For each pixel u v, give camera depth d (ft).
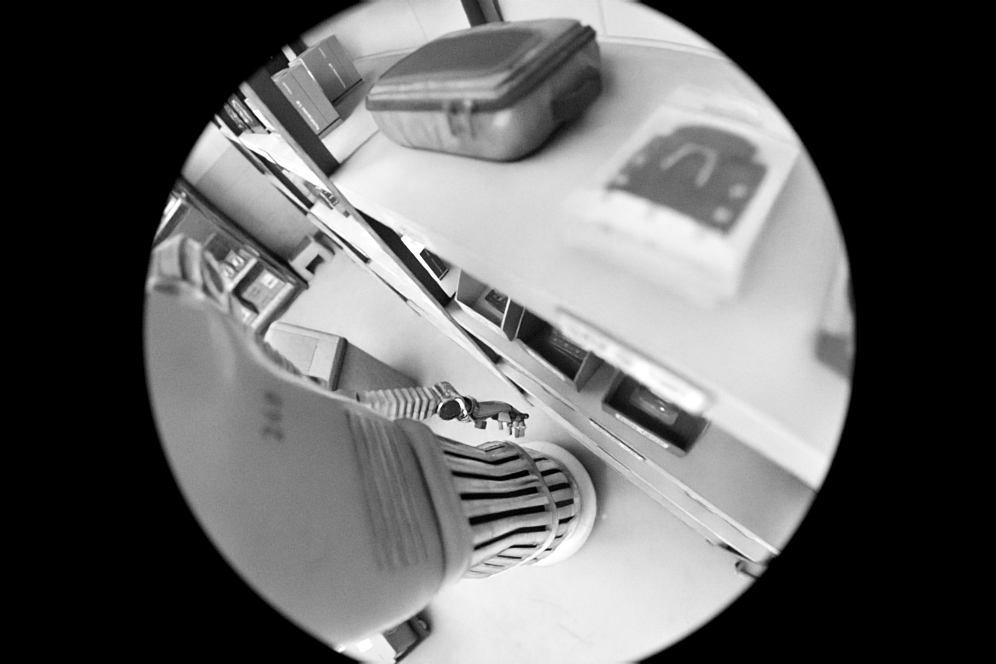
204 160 6.389
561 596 3.806
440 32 1.894
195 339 0.570
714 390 0.538
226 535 0.413
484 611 3.980
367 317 7.360
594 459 4.490
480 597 4.084
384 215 1.230
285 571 0.480
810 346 0.508
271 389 0.716
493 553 1.443
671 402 1.676
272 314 8.243
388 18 2.017
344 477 0.794
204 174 6.573
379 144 1.449
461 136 0.964
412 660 3.850
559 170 0.936
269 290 8.262
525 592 3.957
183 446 0.443
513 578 4.086
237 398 0.598
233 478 0.507
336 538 0.650
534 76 0.792
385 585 0.705
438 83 0.895
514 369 3.559
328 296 8.243
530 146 0.924
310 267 9.223
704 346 0.579
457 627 3.964
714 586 3.272
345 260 8.737
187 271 0.723
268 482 0.575
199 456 0.465
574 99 0.844
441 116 0.944
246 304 8.279
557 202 0.875
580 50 0.864
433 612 4.149
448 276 2.726
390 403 1.945
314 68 1.823
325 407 0.892
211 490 0.450
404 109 1.010
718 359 0.560
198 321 0.602
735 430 0.601
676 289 0.618
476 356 5.341
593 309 0.690
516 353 2.176
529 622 3.758
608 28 1.251
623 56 1.168
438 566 0.967
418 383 6.059
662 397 1.702
